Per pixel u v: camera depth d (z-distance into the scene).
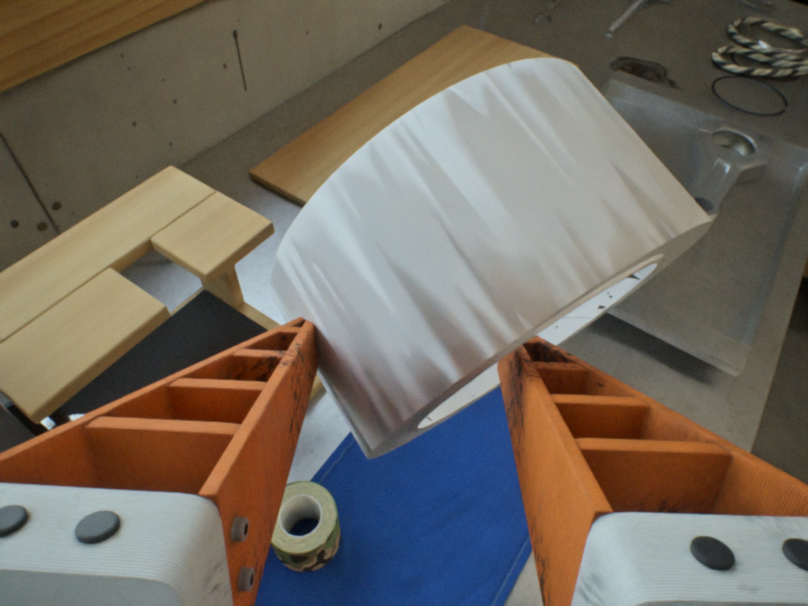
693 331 0.528
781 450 1.499
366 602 0.395
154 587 0.054
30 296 0.360
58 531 0.058
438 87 0.815
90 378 0.334
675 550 0.059
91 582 0.054
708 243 0.645
